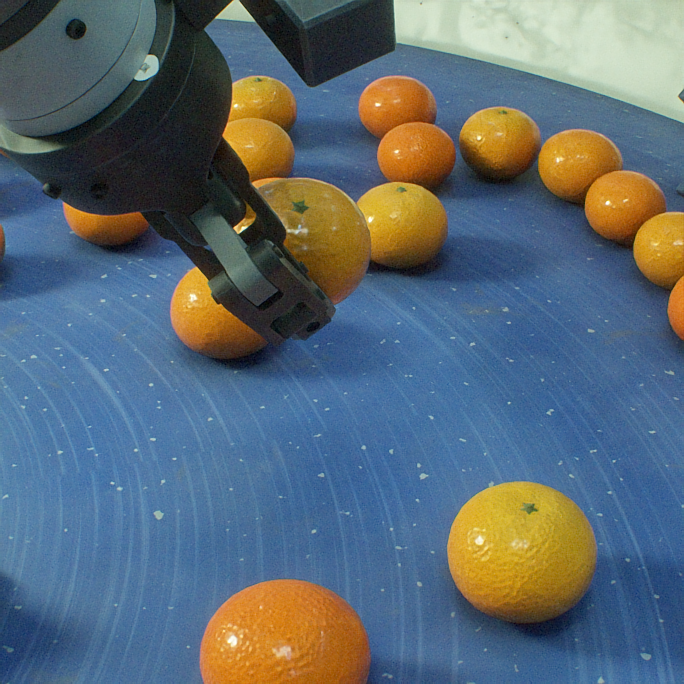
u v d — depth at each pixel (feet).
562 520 1.598
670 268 2.450
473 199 2.929
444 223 2.532
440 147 2.874
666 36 3.505
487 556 1.574
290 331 1.351
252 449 2.007
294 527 1.833
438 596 1.706
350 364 2.249
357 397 2.153
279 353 2.276
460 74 3.801
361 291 2.499
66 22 0.964
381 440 2.040
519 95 3.639
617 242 2.699
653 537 1.828
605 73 3.678
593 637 1.636
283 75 3.739
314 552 1.784
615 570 1.760
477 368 2.249
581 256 2.675
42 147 1.074
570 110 3.538
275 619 1.410
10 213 2.801
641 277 2.595
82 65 1.007
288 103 3.138
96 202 1.166
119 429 2.044
